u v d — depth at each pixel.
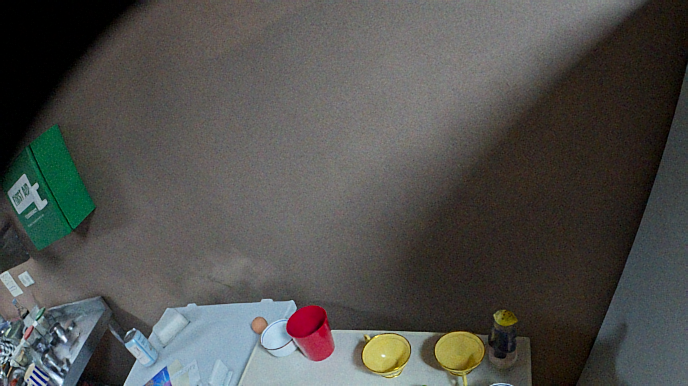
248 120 0.530
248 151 0.596
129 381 0.777
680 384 0.544
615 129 0.557
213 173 0.627
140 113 0.428
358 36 0.413
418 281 0.951
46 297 0.893
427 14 0.385
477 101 0.538
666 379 0.595
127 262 0.823
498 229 0.798
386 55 0.453
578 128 0.568
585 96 0.508
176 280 0.921
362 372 0.699
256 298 1.010
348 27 0.394
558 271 0.893
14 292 0.803
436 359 0.650
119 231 0.710
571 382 1.325
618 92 0.488
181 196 0.663
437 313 1.056
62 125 0.331
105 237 0.714
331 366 0.706
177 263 0.859
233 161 0.610
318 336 0.649
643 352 0.701
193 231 0.766
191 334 0.870
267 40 0.384
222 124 0.524
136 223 0.702
